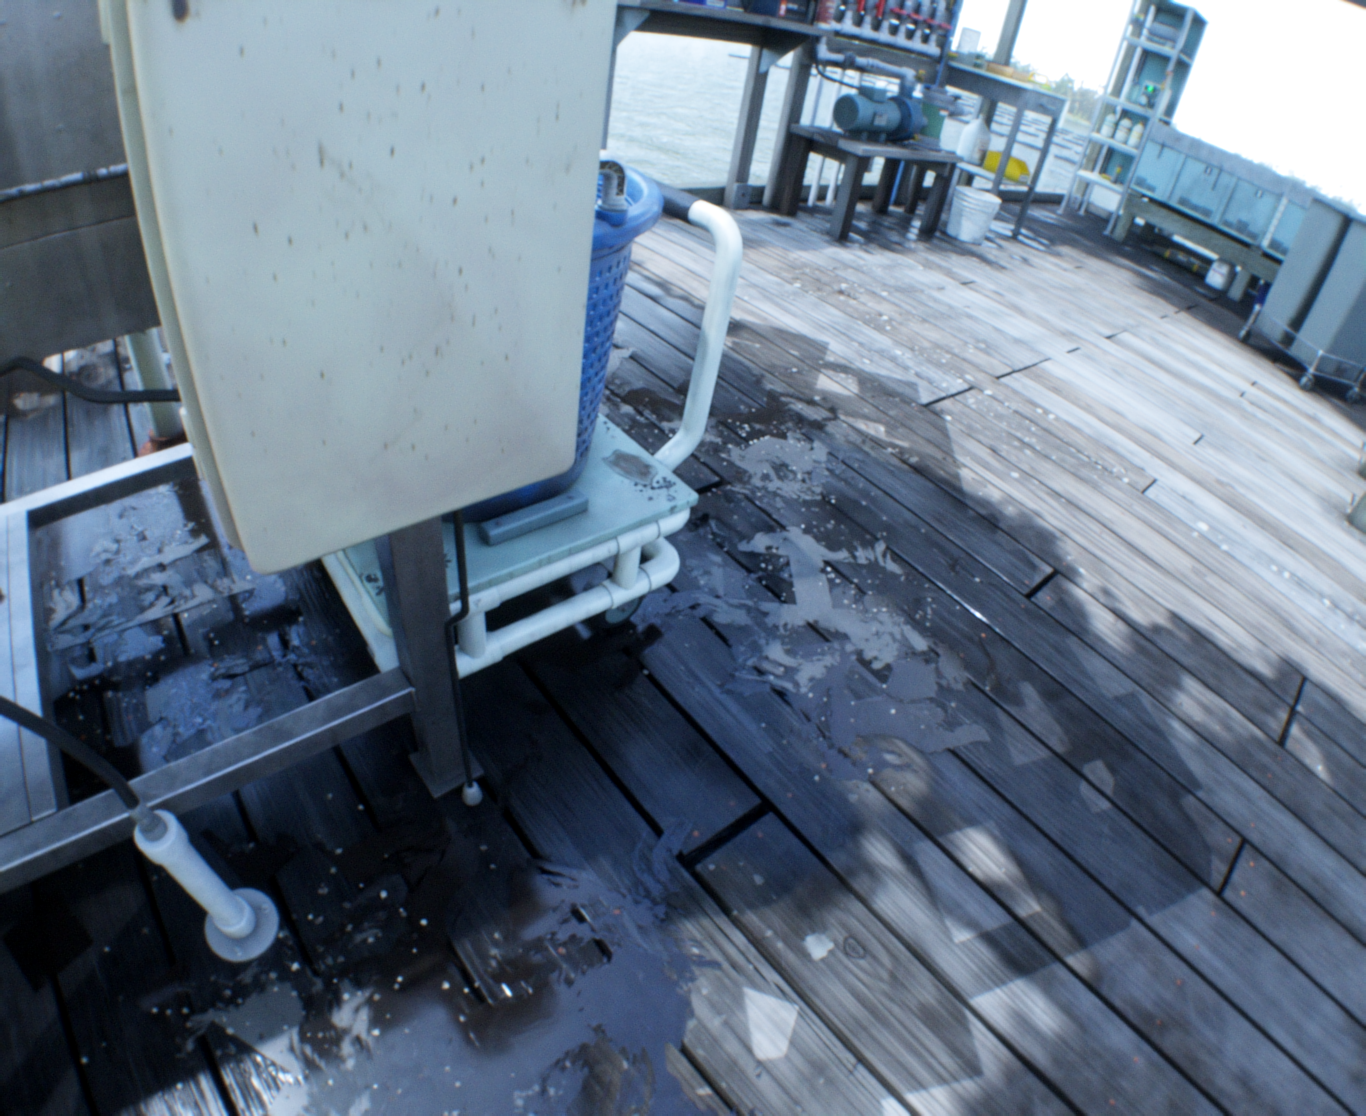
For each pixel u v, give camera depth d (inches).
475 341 12.87
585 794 35.75
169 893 27.58
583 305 13.97
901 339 86.84
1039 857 35.71
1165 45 151.36
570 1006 27.60
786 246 109.23
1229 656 50.66
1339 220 98.78
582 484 36.98
